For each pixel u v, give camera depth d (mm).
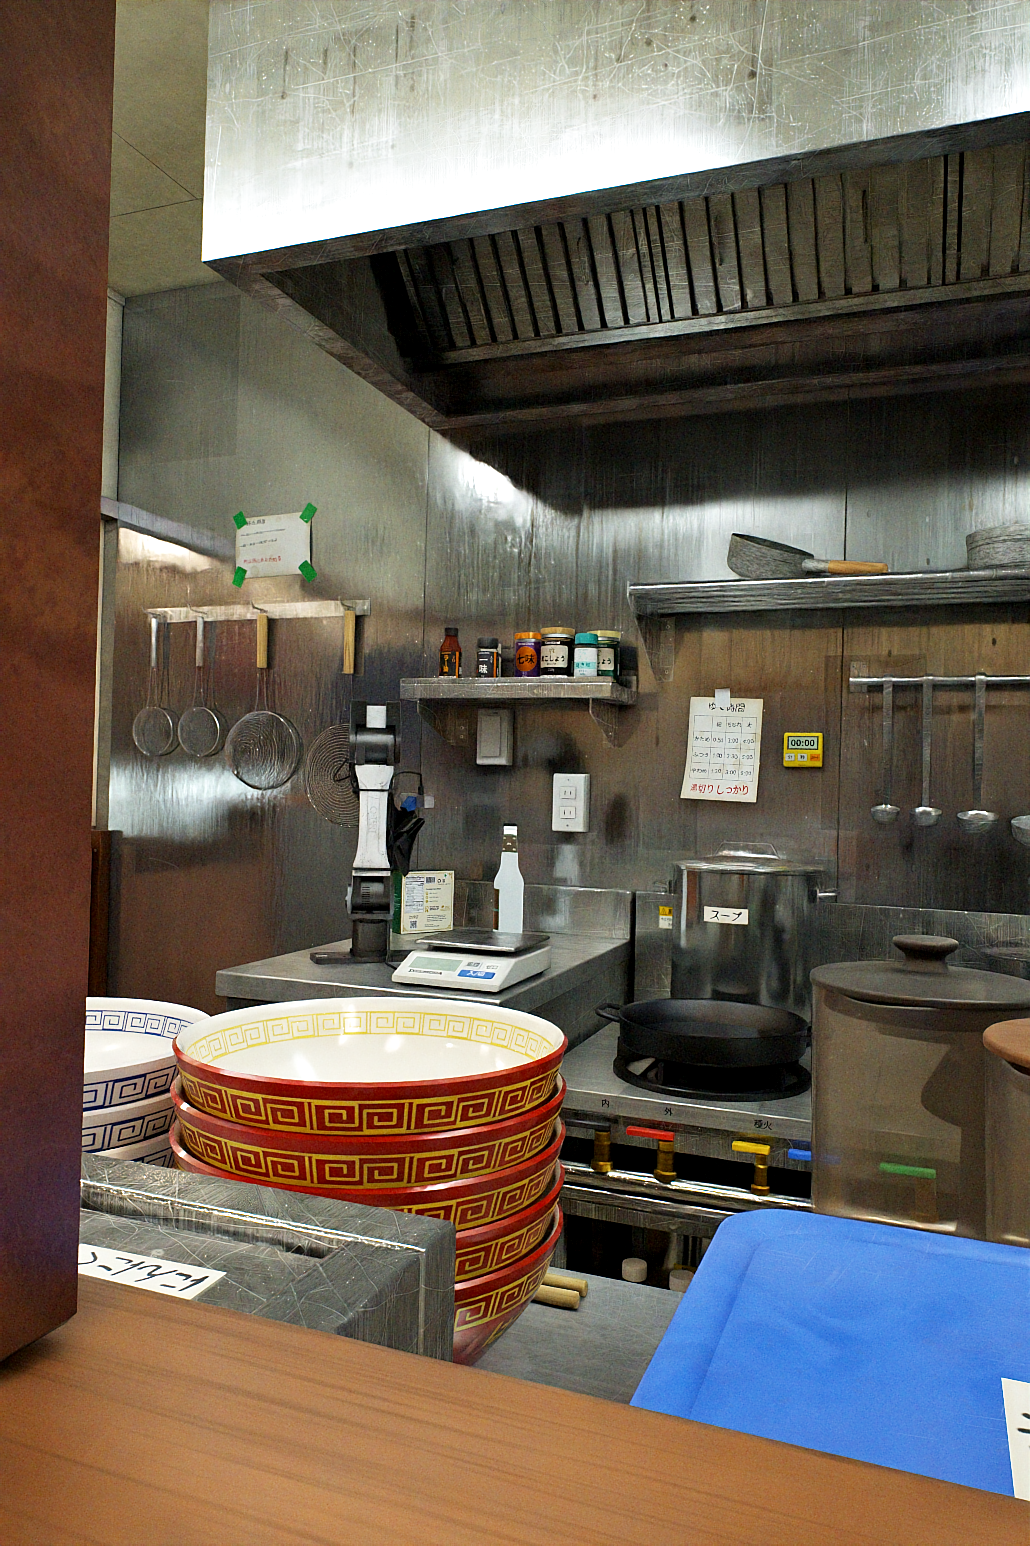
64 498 119
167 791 2759
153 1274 341
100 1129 584
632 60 1462
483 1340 516
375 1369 119
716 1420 255
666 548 2300
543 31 1509
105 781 2836
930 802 2101
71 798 120
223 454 2715
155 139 2126
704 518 2271
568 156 1493
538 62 1511
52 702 118
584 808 2324
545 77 1507
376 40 1606
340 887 2572
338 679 2584
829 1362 282
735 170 1423
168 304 2785
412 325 2365
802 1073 1725
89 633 122
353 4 1621
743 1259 339
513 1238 513
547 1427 109
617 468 2342
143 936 2779
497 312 2245
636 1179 1581
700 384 2209
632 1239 2222
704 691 2265
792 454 2208
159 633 2777
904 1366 281
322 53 1639
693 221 2018
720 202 1983
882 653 2138
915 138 1342
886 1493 100
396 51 1593
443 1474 101
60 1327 126
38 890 116
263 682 2660
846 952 2122
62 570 118
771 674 2215
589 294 2166
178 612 2752
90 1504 96
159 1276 340
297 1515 95
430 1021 670
